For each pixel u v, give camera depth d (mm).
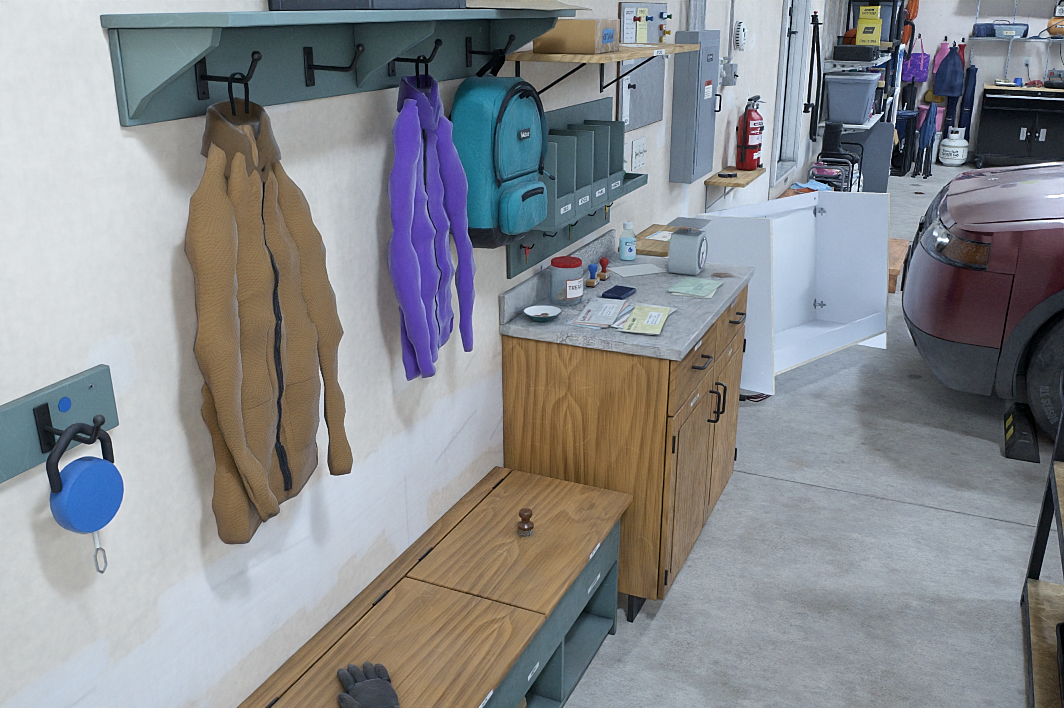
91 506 1304
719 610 2904
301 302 1656
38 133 1256
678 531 2814
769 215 4860
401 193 1915
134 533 1522
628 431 2637
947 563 3139
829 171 6988
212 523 1694
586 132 2738
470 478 2659
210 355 1449
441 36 2137
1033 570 2882
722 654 2704
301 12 1355
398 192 1915
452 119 2183
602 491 2651
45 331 1313
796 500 3551
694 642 2757
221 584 1739
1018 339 3807
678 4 3817
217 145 1441
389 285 2127
